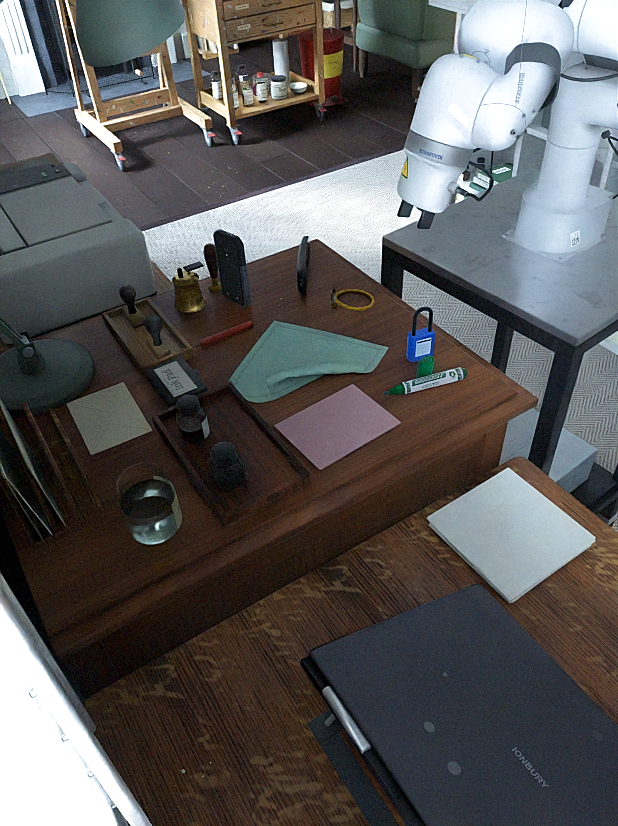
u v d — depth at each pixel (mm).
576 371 1042
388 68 4668
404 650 683
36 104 4455
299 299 1170
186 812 661
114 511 841
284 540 824
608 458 1931
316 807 659
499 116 708
